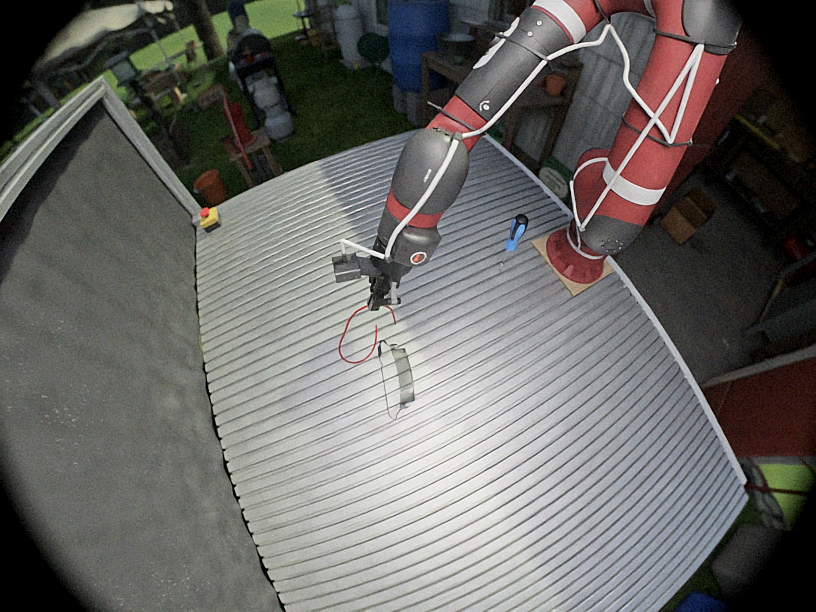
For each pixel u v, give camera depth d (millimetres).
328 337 719
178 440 456
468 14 1661
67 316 287
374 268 457
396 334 725
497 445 598
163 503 333
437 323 726
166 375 519
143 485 314
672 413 571
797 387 609
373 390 656
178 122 2715
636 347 666
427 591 441
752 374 950
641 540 437
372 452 592
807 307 943
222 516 451
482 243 833
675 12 132
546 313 739
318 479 564
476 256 813
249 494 550
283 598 425
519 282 771
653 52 179
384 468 576
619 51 952
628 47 898
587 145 1531
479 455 590
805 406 530
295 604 419
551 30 246
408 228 369
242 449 591
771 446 576
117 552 204
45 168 271
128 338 430
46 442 188
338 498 545
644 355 653
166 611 208
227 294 796
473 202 912
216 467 540
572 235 700
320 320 753
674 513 450
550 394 632
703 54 143
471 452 584
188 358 632
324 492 551
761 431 663
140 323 480
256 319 748
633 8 181
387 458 586
